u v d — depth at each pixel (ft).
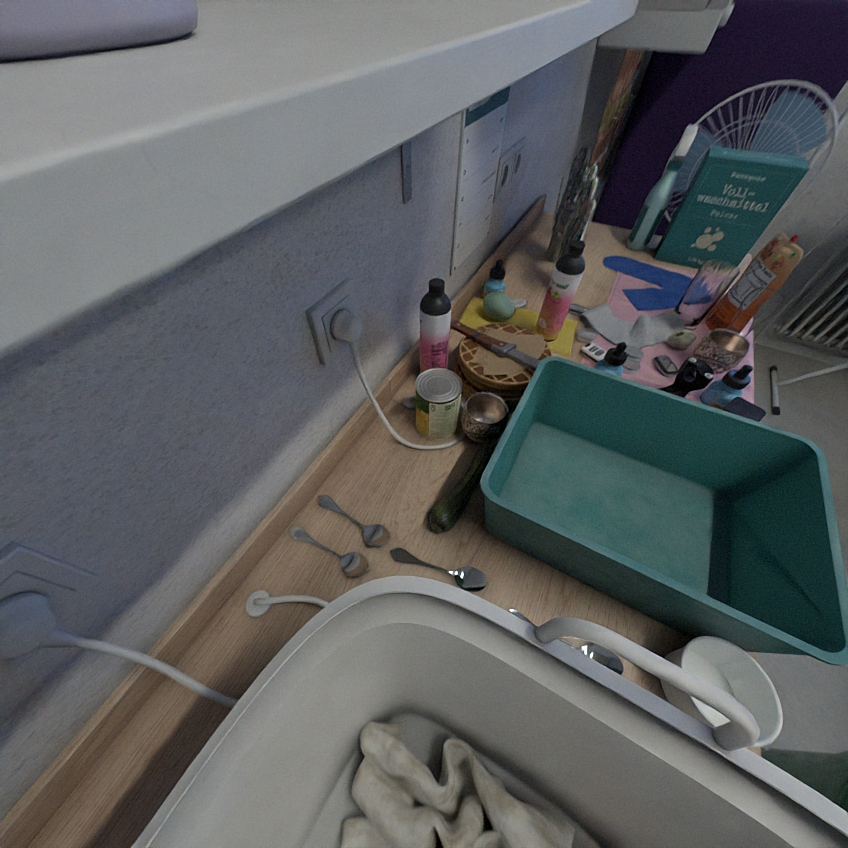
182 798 0.634
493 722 1.008
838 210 5.489
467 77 0.476
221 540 1.501
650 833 0.886
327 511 1.812
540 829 1.024
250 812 0.765
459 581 1.599
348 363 1.835
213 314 1.075
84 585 1.015
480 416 2.139
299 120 0.287
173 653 1.377
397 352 2.296
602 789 0.894
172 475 1.167
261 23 0.513
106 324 0.848
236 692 1.367
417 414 2.016
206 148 0.237
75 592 1.000
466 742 1.261
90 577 1.021
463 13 0.612
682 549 1.684
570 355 2.528
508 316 2.653
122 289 0.226
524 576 1.623
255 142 0.263
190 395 1.112
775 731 1.156
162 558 1.264
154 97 0.247
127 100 0.241
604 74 4.446
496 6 0.693
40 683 1.053
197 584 1.476
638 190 5.390
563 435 2.086
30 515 0.865
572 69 3.241
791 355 6.939
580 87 3.709
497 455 1.474
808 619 1.205
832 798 1.481
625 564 1.209
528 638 0.735
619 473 1.932
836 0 3.699
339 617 0.806
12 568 0.845
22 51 0.308
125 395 0.945
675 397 1.673
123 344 0.895
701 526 1.753
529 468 1.950
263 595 1.551
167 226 0.234
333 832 1.141
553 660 0.758
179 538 1.296
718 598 1.557
